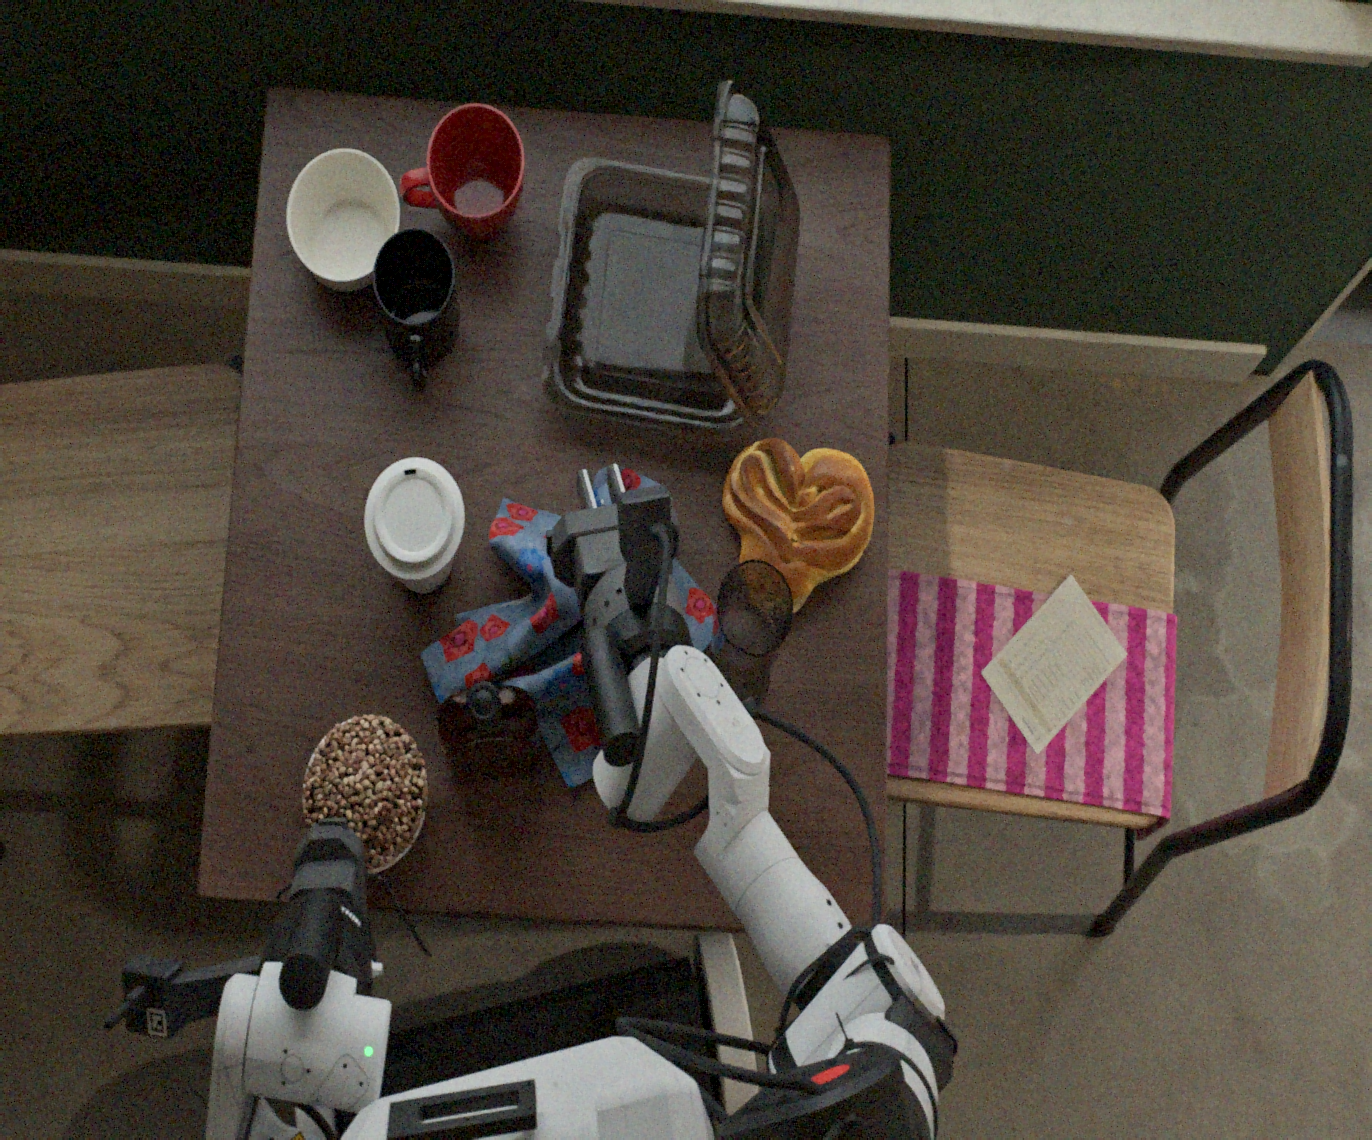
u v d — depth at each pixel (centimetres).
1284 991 253.7
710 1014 229.1
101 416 213.3
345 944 136.6
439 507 172.0
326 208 189.6
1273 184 222.7
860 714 182.3
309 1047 128.3
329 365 186.5
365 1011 130.3
